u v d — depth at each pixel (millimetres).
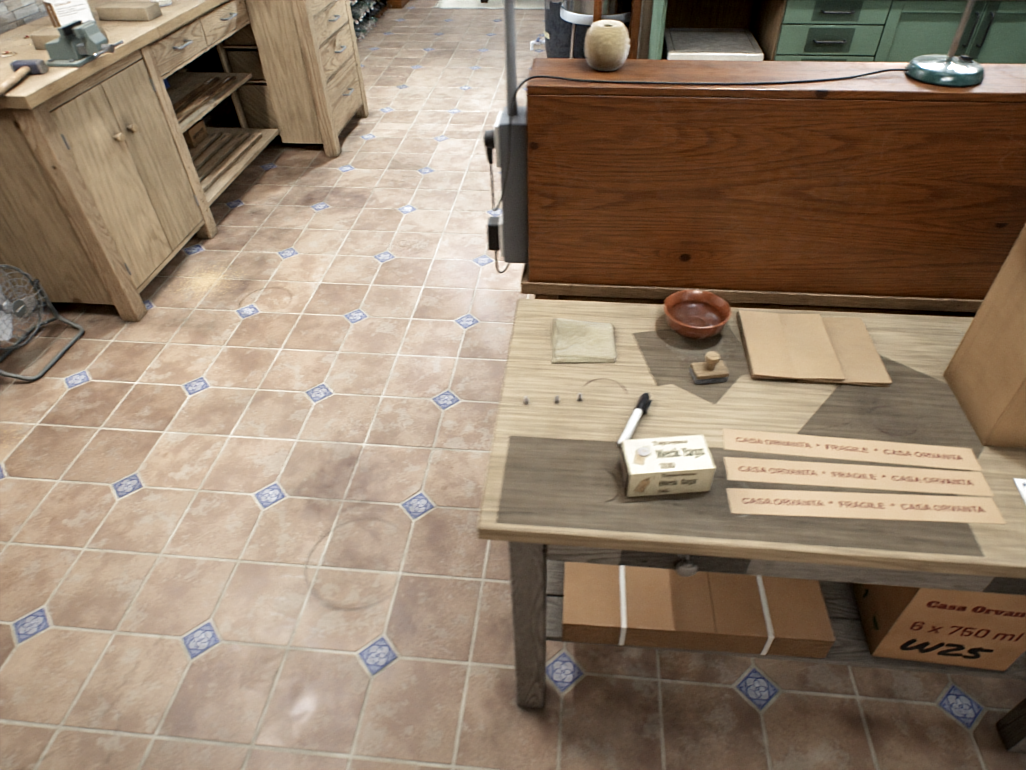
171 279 2850
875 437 1103
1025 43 2893
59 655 1607
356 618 1667
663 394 1189
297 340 2518
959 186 1219
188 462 2066
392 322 2595
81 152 2282
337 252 2998
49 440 2146
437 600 1701
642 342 1301
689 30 3358
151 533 1869
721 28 3376
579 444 1102
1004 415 1038
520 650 1315
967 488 1020
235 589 1733
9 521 1907
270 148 3886
